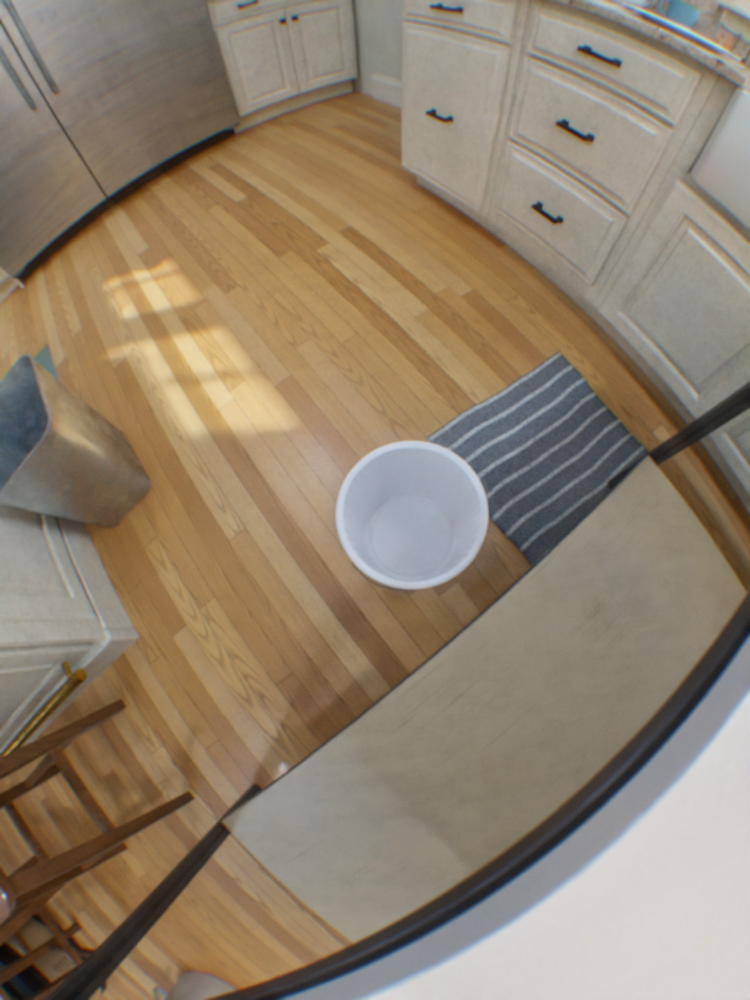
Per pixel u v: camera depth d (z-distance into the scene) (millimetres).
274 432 1027
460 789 691
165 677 934
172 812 798
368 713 712
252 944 813
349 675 942
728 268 540
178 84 778
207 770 901
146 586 967
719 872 84
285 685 937
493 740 705
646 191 566
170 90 786
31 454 564
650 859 86
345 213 1158
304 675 941
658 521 766
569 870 90
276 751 913
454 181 958
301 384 1048
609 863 86
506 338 1074
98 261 1157
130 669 935
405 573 973
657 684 719
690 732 102
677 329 772
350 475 737
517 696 717
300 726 923
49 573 719
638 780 103
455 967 81
